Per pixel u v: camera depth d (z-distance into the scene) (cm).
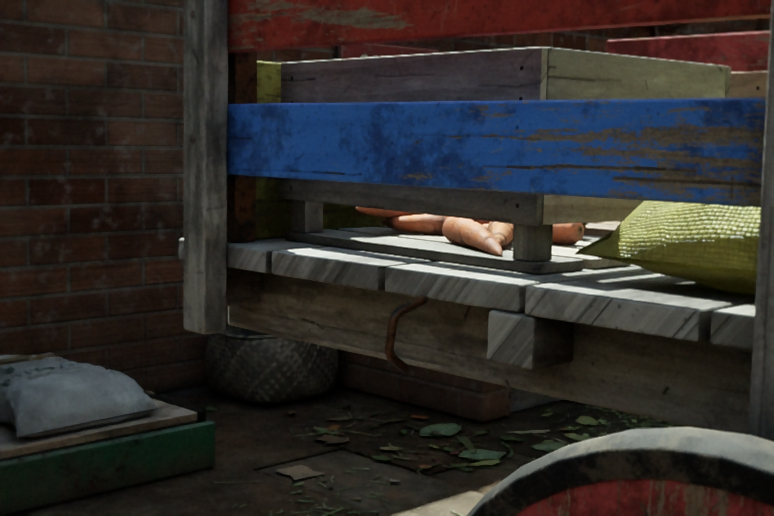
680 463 70.5
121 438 233.6
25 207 287.1
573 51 98.7
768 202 72.4
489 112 92.8
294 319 121.2
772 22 71.5
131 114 306.5
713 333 79.6
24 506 218.0
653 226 89.8
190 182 118.5
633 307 83.9
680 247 87.3
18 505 217.1
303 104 109.7
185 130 118.6
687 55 168.3
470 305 96.1
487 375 101.9
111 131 302.6
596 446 75.5
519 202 98.8
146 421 239.0
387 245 113.7
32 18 283.9
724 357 84.8
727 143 77.7
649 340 89.5
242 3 115.5
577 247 114.1
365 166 103.8
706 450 69.4
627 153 83.5
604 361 92.7
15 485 216.3
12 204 284.6
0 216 282.6
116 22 300.7
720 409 85.3
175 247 320.4
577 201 101.0
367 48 363.5
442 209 106.1
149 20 307.8
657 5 80.9
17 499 216.8
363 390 324.7
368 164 103.5
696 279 87.9
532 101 89.6
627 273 103.1
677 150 80.5
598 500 75.4
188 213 119.1
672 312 81.6
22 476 217.1
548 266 99.3
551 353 92.7
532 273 99.4
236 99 120.6
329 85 117.8
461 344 104.0
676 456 70.6
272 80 126.2
